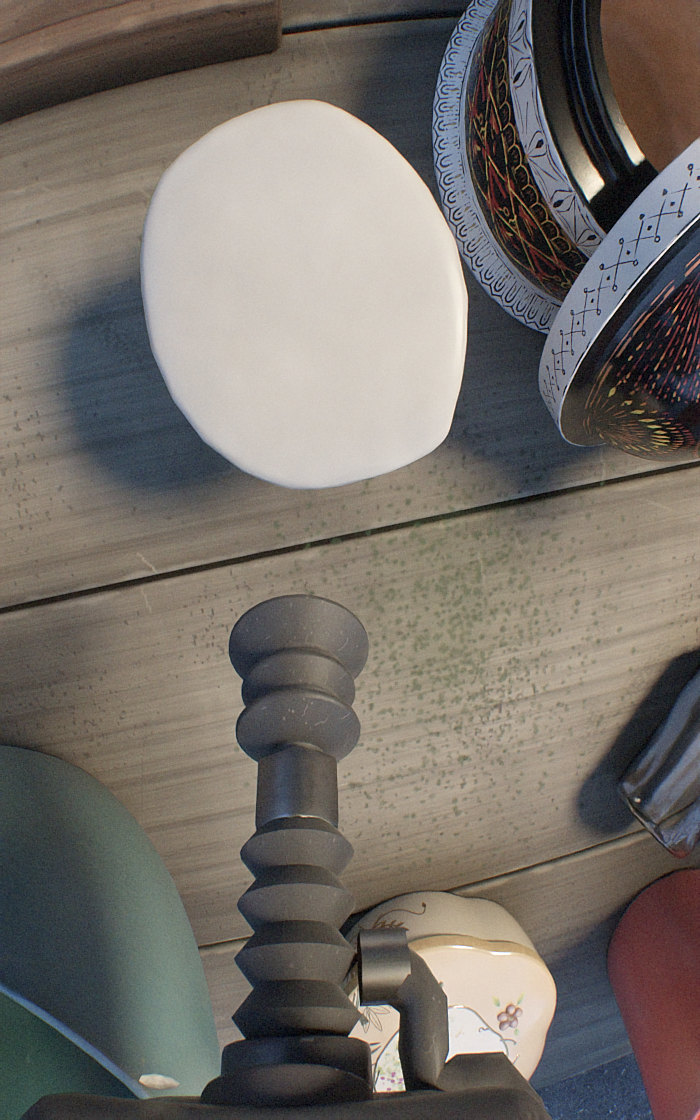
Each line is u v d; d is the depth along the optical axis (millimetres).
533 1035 222
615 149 119
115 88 165
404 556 209
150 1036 108
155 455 192
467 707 225
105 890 128
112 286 179
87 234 174
